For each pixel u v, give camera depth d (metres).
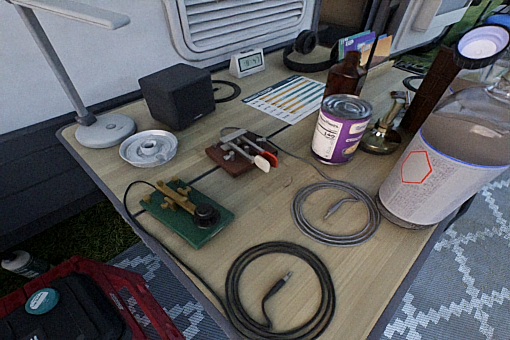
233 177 0.404
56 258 0.973
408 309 0.848
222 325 0.253
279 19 0.802
